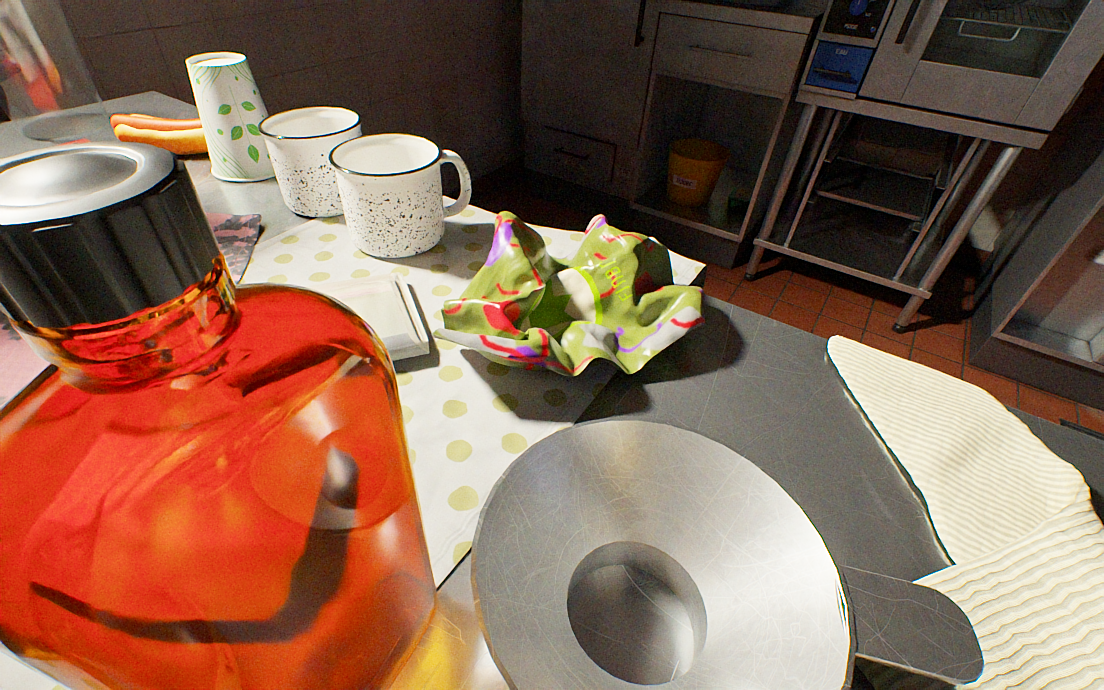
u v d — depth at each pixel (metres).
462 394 0.341
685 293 0.381
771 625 0.197
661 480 0.242
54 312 0.077
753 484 0.225
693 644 0.233
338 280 0.431
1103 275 1.468
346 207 0.438
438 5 1.863
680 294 0.383
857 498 0.293
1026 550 0.256
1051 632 0.232
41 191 0.074
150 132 0.582
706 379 0.361
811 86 1.558
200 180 0.564
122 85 1.212
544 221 2.365
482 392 0.342
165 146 0.591
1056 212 1.554
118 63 1.190
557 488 0.233
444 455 0.304
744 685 0.184
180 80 1.304
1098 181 1.370
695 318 0.364
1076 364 1.562
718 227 2.011
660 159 2.208
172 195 0.080
